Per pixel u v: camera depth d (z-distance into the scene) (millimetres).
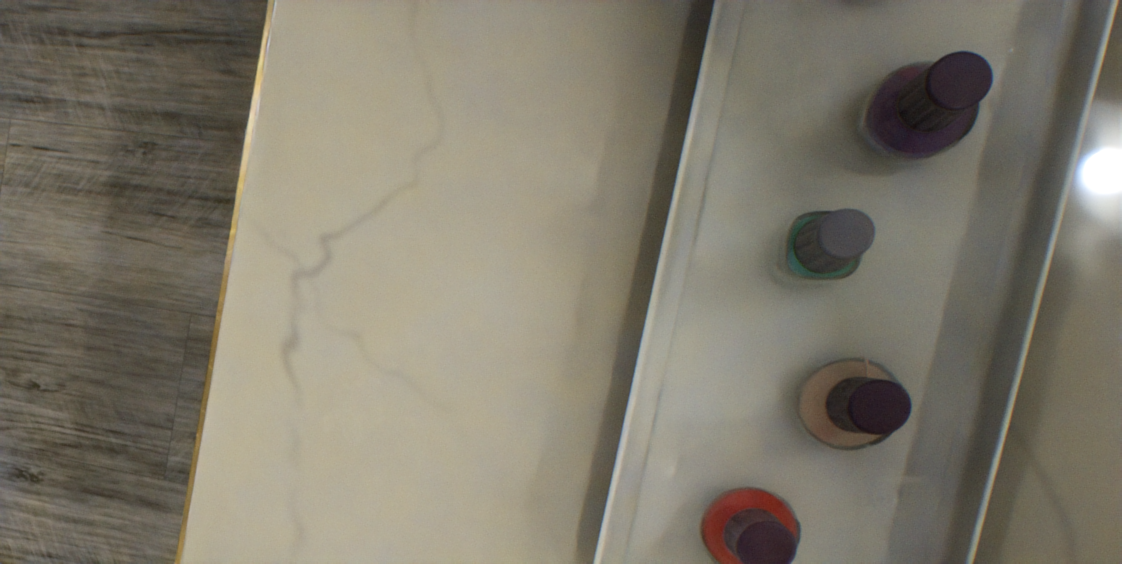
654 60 518
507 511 552
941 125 441
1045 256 458
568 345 538
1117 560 475
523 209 540
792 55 497
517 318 545
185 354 1409
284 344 582
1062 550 481
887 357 493
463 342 553
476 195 547
